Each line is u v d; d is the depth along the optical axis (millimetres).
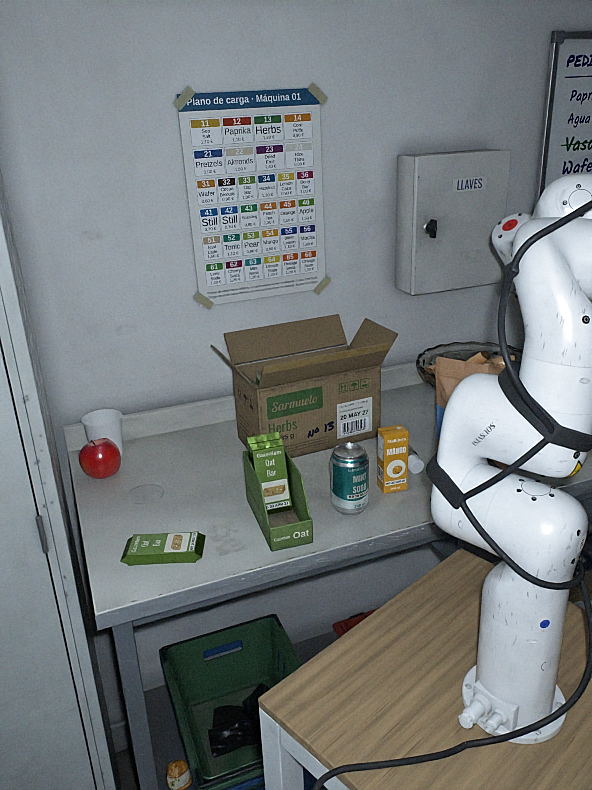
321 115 1421
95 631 1660
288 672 1606
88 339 1405
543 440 690
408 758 789
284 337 1463
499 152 1508
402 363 1718
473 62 1505
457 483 779
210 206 1398
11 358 883
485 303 1748
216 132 1352
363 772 784
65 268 1340
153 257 1395
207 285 1455
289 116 1394
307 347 1475
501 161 1518
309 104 1400
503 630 780
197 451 1420
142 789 1157
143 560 1064
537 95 1592
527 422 706
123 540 1133
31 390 907
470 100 1534
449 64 1486
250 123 1370
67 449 1439
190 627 1762
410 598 1054
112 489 1289
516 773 777
